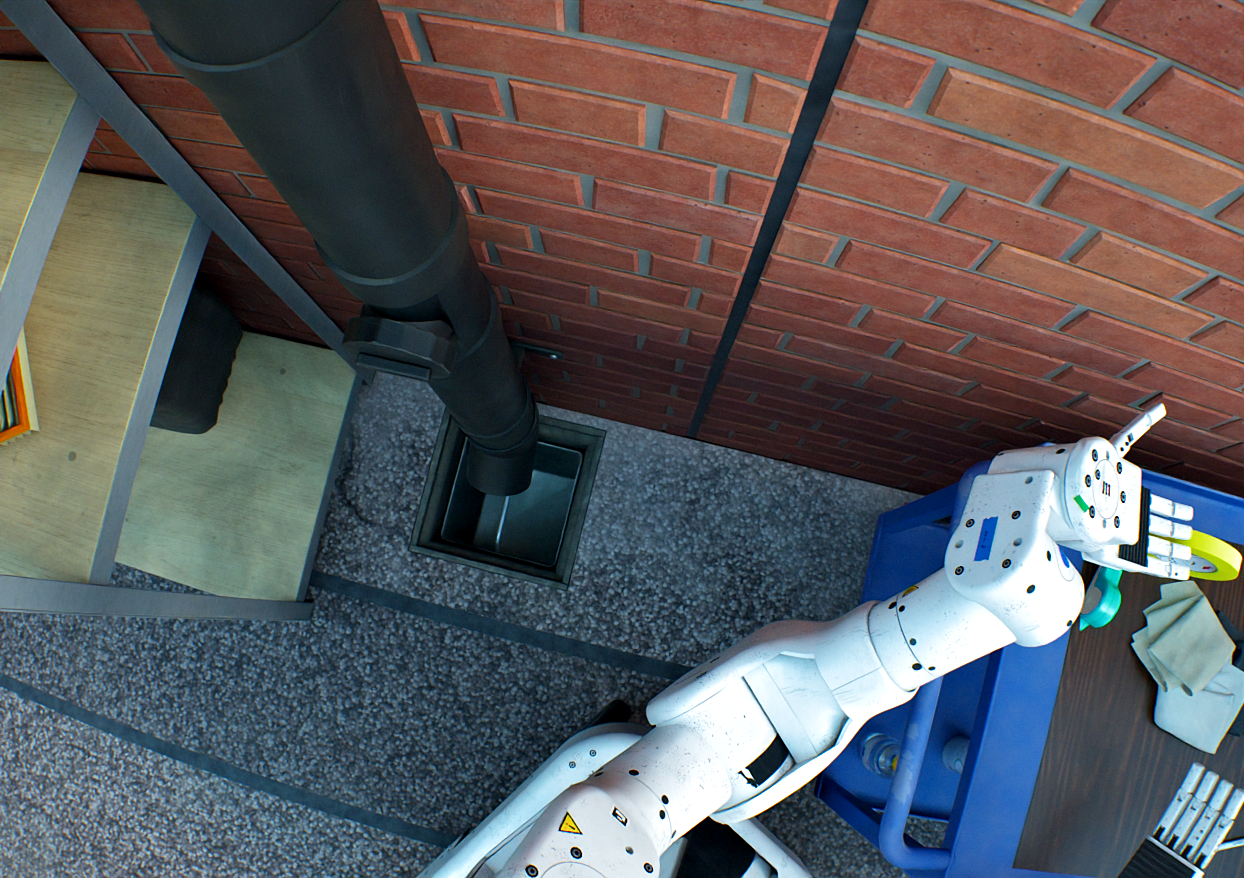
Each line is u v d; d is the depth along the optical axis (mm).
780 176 757
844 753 1649
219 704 1798
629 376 1514
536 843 636
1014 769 986
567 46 633
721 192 816
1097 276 755
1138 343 857
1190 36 428
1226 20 403
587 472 1887
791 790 803
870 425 1443
